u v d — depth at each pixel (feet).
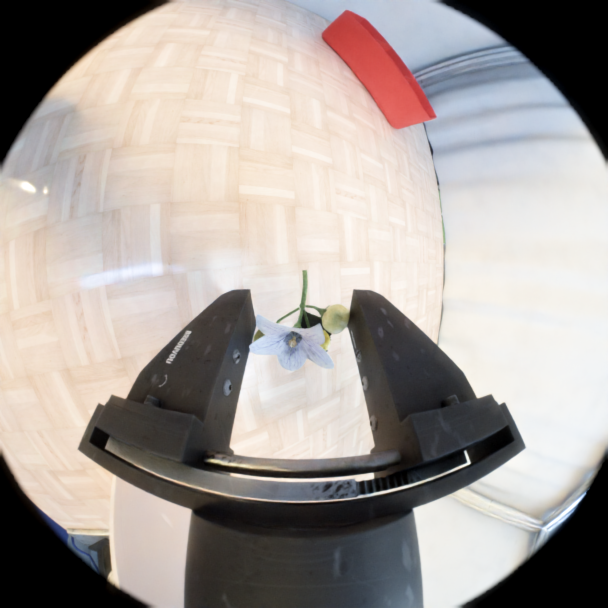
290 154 0.508
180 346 0.218
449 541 0.669
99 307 0.296
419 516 1.114
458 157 0.996
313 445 0.775
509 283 0.976
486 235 1.072
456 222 1.244
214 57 0.253
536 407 0.718
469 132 0.830
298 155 0.523
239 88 0.351
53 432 0.177
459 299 1.322
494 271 1.060
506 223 0.891
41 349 0.187
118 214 0.289
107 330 0.313
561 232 0.514
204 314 0.273
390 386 0.180
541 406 0.680
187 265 0.414
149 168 0.303
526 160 0.547
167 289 0.394
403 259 0.953
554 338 0.659
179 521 0.305
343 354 0.774
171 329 0.411
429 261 1.183
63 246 0.212
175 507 0.352
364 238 0.748
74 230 0.224
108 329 0.314
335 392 0.788
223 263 0.465
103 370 0.308
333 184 0.621
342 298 0.721
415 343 0.228
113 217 0.283
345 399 0.839
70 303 0.244
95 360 0.294
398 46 0.518
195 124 0.329
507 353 1.012
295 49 0.378
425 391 0.171
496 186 0.847
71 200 0.197
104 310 0.305
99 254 0.279
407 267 0.989
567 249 0.498
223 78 0.309
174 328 0.415
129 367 0.352
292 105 0.464
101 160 0.217
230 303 0.296
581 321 0.438
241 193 0.455
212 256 0.446
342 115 0.590
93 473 0.241
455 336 1.407
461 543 0.576
